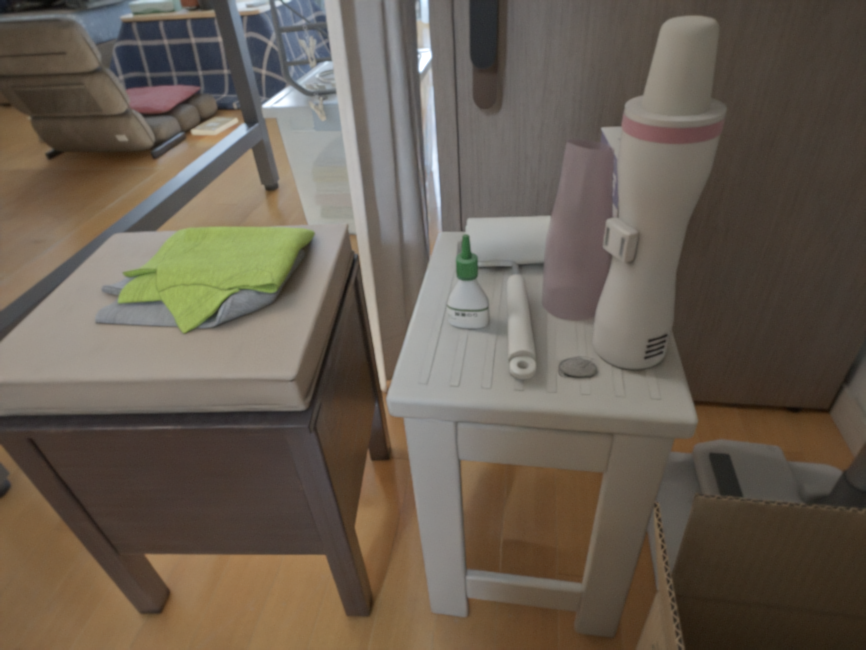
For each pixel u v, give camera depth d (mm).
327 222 1540
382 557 764
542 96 680
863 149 656
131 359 482
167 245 626
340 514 566
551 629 673
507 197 769
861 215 704
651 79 349
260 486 547
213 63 2756
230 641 689
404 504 830
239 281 524
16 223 1769
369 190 814
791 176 689
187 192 1350
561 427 447
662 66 338
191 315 515
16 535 835
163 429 476
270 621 705
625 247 399
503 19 636
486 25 601
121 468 539
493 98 665
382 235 862
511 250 584
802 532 384
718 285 797
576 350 492
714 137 348
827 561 395
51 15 2748
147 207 1232
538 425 450
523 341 470
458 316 519
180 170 2049
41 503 880
